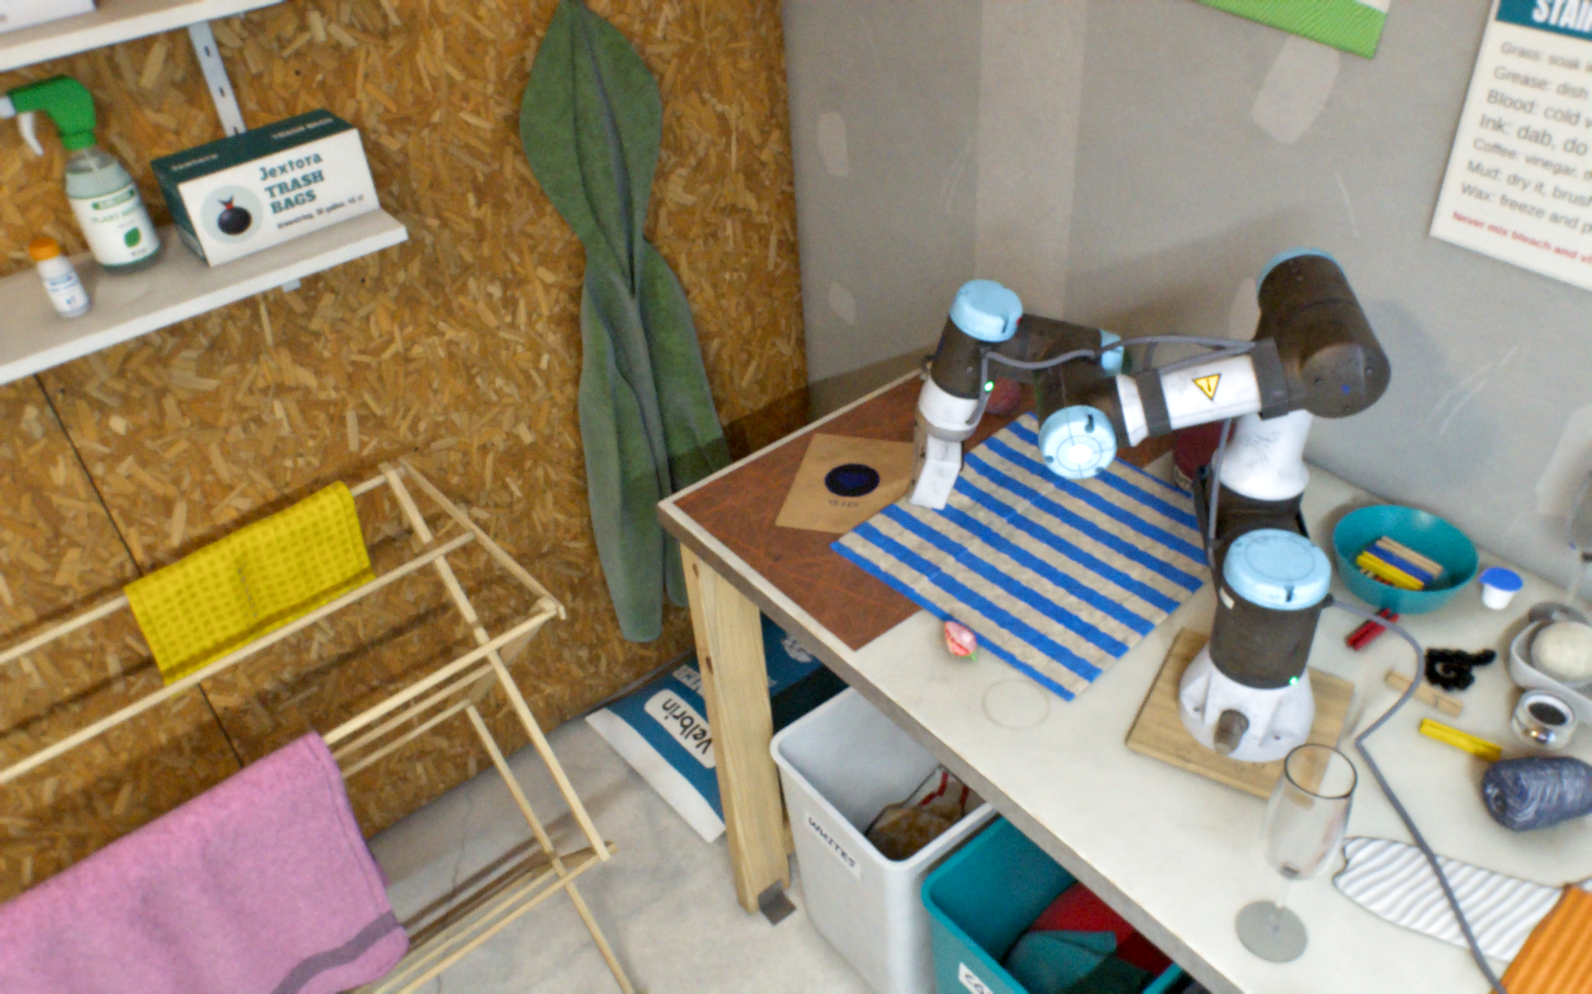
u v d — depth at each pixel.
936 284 2.015
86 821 1.894
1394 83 1.280
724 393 2.337
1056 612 1.381
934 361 1.170
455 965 2.085
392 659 2.126
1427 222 1.317
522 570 1.469
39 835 1.855
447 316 1.889
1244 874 1.115
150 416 1.672
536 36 1.772
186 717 1.922
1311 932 1.067
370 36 1.626
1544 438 1.320
